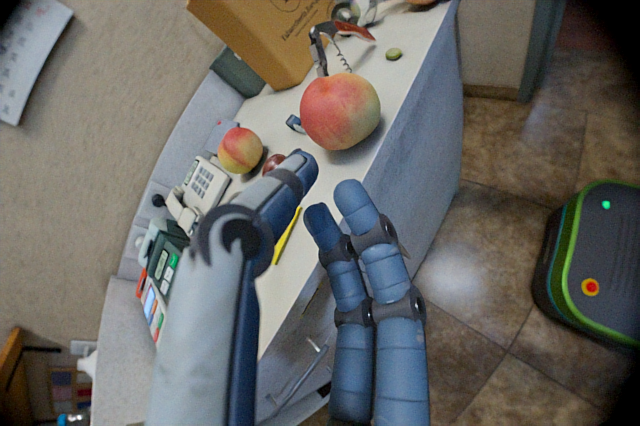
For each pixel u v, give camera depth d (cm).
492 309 58.9
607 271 25.5
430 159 34.4
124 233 47.6
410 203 35.1
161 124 44.3
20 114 20.4
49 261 33.9
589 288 27.6
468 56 67.1
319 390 53.4
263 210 5.1
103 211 41.6
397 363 5.3
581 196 33.6
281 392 33.1
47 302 35.1
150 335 39.9
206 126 51.3
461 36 60.6
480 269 66.5
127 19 27.5
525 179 61.7
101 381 23.2
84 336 45.2
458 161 57.1
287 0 24.7
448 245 78.0
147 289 43.0
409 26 20.6
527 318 49.5
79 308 42.6
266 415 34.7
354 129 16.0
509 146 68.6
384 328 6.4
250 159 29.2
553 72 56.1
